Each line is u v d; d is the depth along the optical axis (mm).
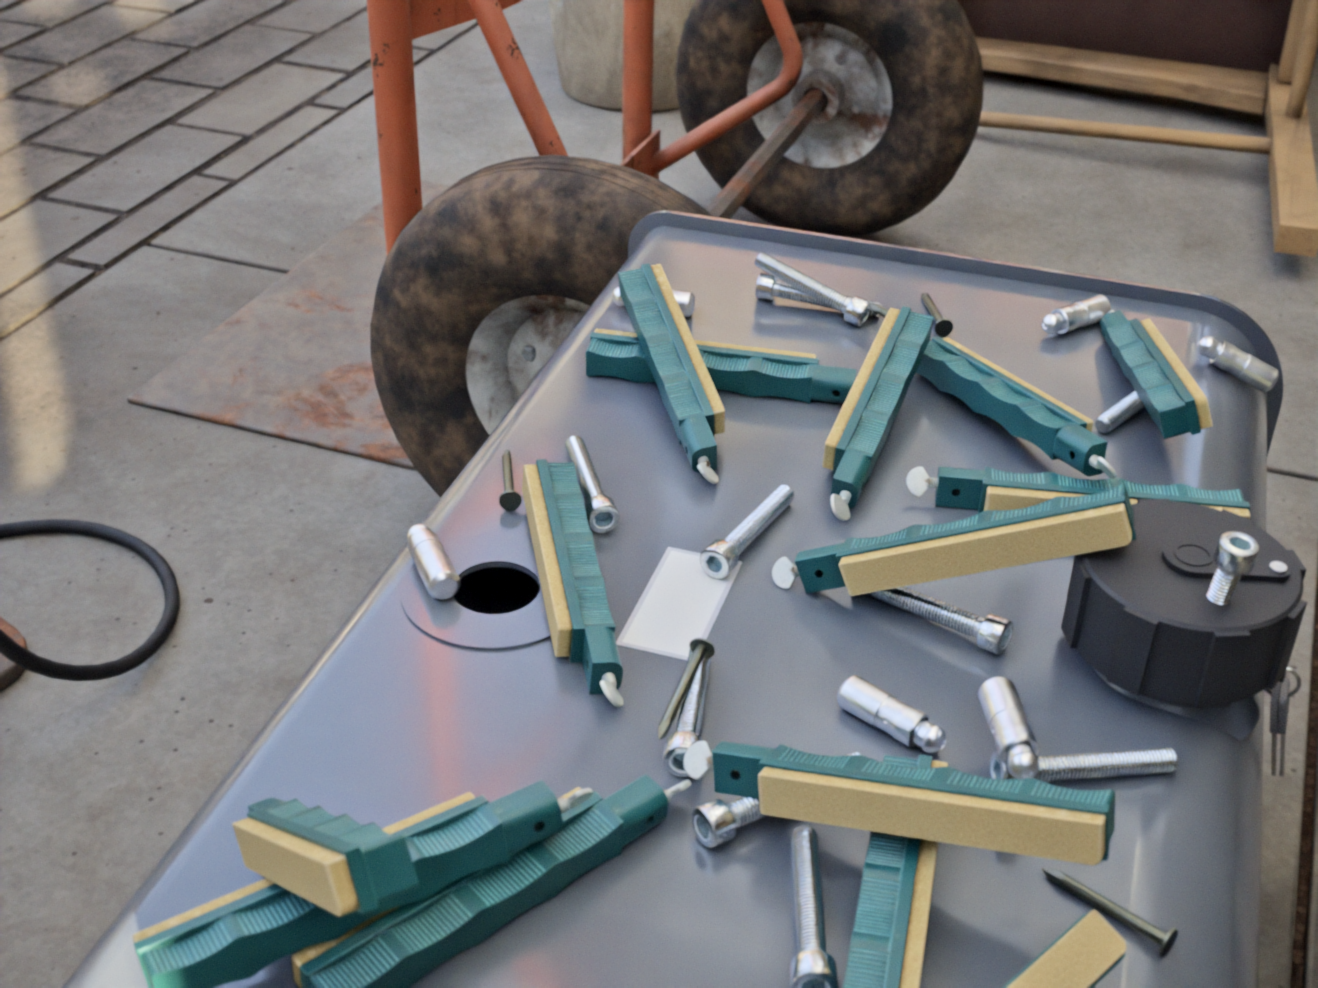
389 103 942
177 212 1423
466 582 664
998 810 420
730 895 446
